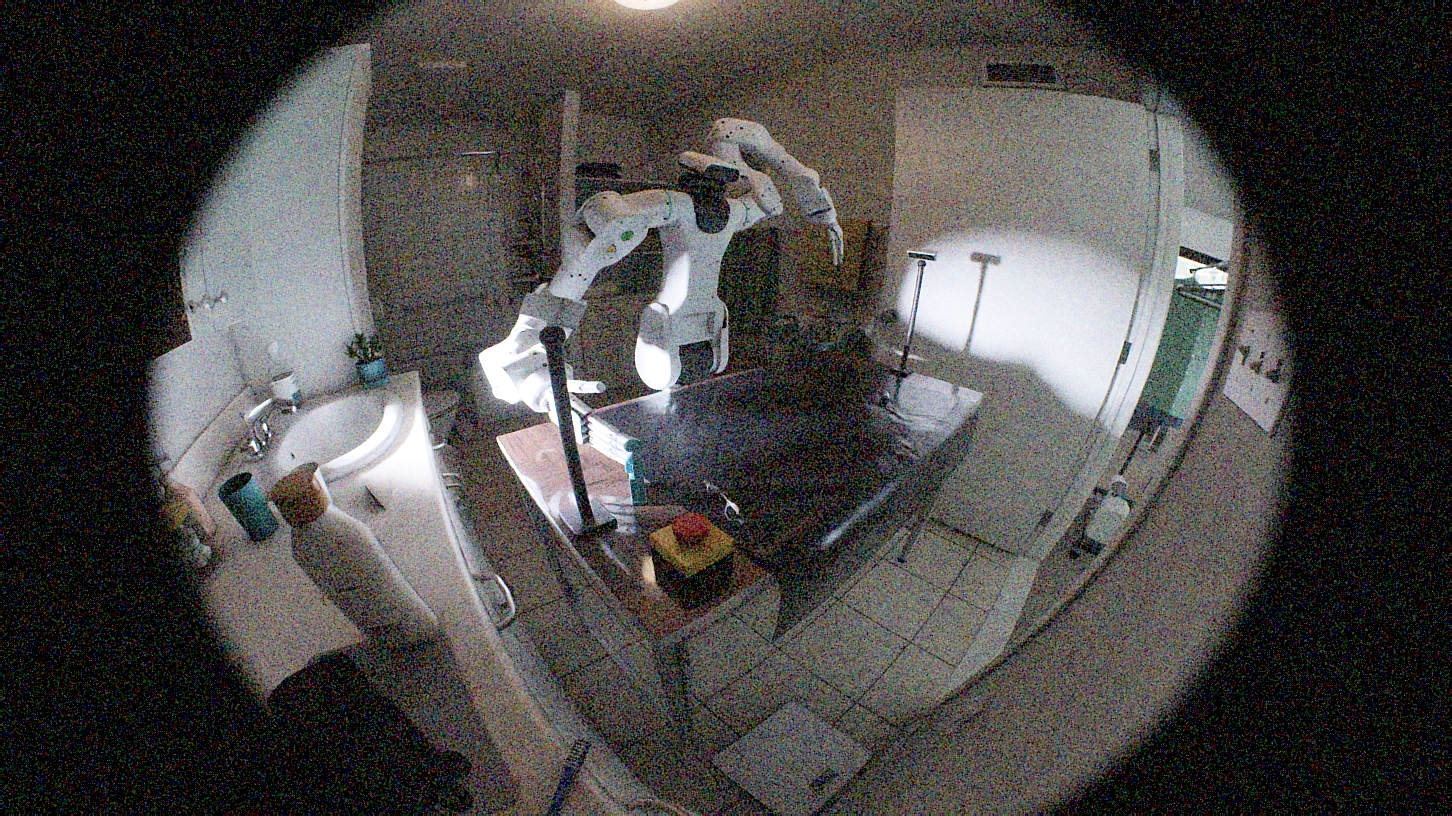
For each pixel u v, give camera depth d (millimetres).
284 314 614
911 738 618
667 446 698
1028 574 1208
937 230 1205
